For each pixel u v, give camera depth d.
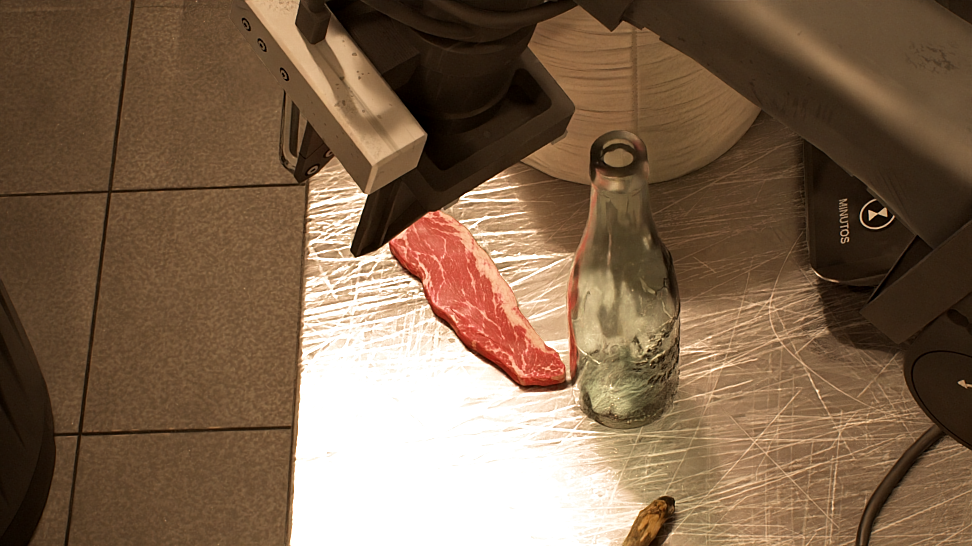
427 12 0.792
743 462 1.124
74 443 2.150
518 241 1.211
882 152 0.681
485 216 1.222
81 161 2.349
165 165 2.338
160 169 2.335
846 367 1.152
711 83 1.172
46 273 2.268
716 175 1.228
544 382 1.153
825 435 1.130
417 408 1.155
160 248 2.276
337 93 0.785
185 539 2.082
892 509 1.103
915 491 1.108
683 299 1.182
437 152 0.859
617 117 1.174
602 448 1.134
